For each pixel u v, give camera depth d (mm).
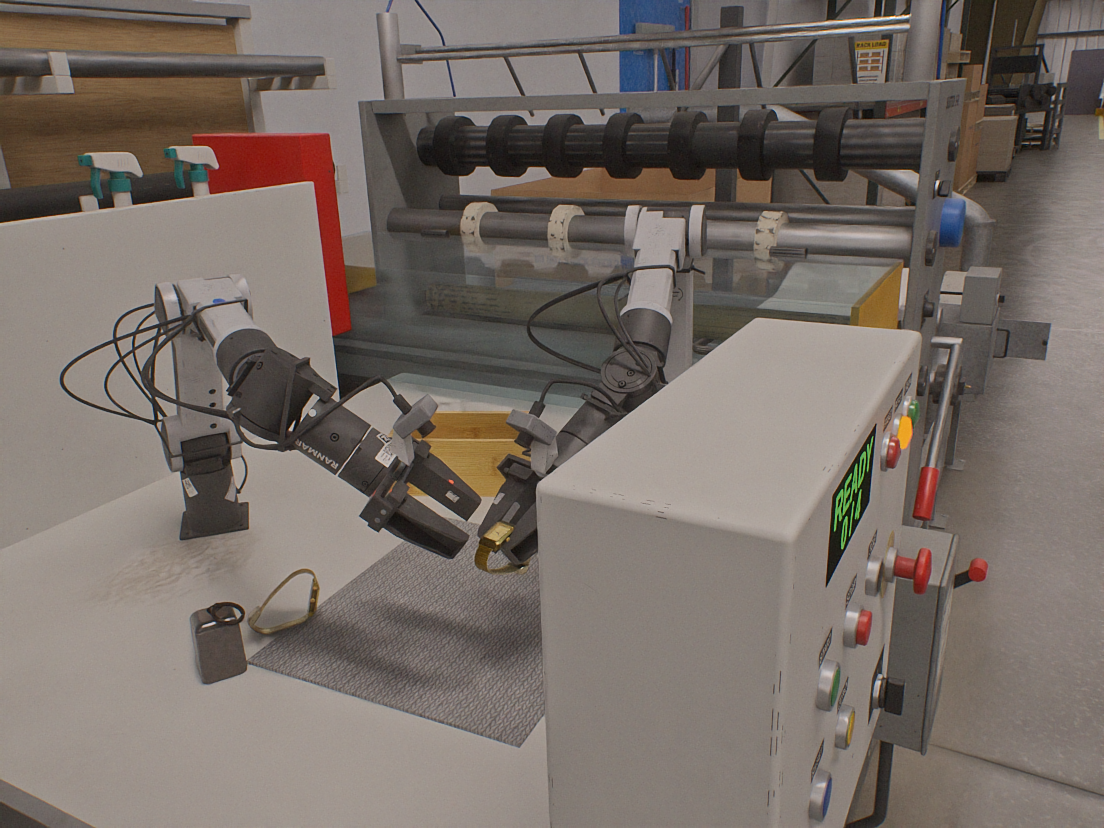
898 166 1855
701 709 505
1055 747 2255
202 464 1233
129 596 1116
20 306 1225
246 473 1453
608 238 2027
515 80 2235
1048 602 2858
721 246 1907
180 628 1045
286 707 903
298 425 826
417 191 2407
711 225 1921
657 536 483
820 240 1808
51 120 2505
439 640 994
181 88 2843
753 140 1932
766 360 720
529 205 2362
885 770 1741
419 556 1175
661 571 489
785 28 1841
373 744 847
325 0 3413
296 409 839
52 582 1156
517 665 947
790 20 8601
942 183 1718
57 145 2528
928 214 1689
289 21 3275
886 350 734
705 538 469
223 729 876
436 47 2241
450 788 791
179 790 803
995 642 2667
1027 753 2237
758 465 525
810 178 7790
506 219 2153
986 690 2464
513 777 801
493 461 1327
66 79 2146
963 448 4033
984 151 13343
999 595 2902
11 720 904
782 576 455
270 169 1702
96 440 1349
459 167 2354
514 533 858
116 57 2283
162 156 2815
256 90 3024
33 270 1234
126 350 1371
